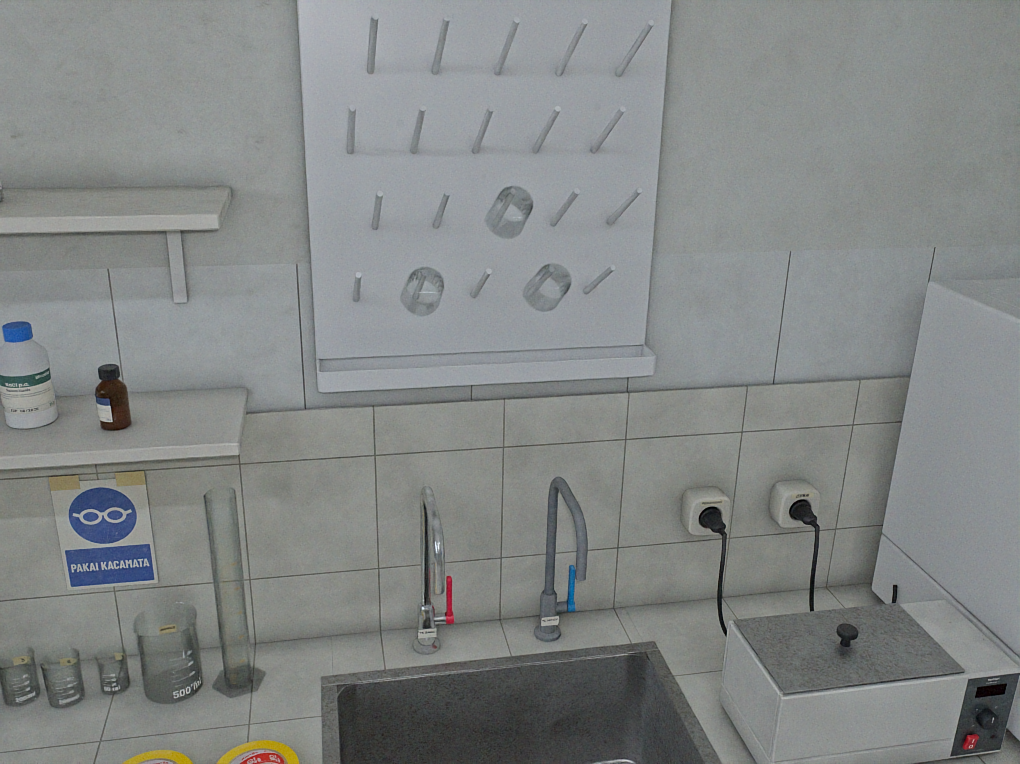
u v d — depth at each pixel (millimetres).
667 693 1443
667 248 1439
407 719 1491
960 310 1414
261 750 1282
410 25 1243
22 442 1194
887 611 1387
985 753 1338
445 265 1368
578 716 1556
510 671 1497
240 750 1280
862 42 1384
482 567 1566
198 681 1419
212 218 1102
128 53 1204
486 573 1572
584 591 1623
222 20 1211
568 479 1538
